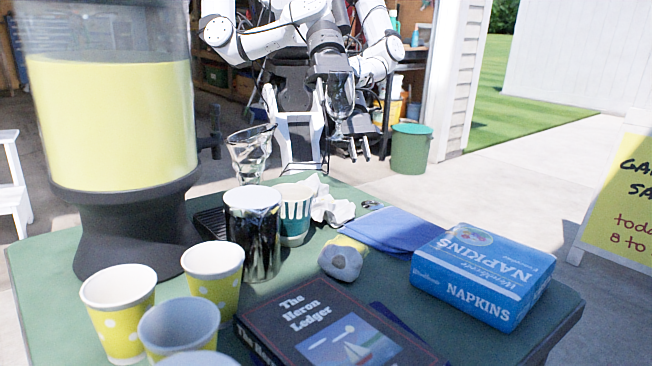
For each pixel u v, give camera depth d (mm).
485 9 3194
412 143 3065
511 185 3062
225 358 329
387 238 772
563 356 1491
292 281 647
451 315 587
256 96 5123
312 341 486
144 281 504
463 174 3241
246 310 532
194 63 6275
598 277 1975
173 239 647
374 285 646
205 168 3127
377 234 786
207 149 3560
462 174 3240
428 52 3284
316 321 518
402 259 716
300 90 1333
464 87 3369
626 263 1909
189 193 2686
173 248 644
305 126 1352
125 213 581
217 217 799
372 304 597
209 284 502
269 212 597
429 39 3469
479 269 588
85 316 555
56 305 573
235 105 5300
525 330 565
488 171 3331
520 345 538
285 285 637
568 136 4513
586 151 3992
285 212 698
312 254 723
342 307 545
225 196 619
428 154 3187
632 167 1923
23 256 680
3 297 1663
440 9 3090
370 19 1281
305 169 1279
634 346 1554
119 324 450
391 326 515
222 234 740
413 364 460
